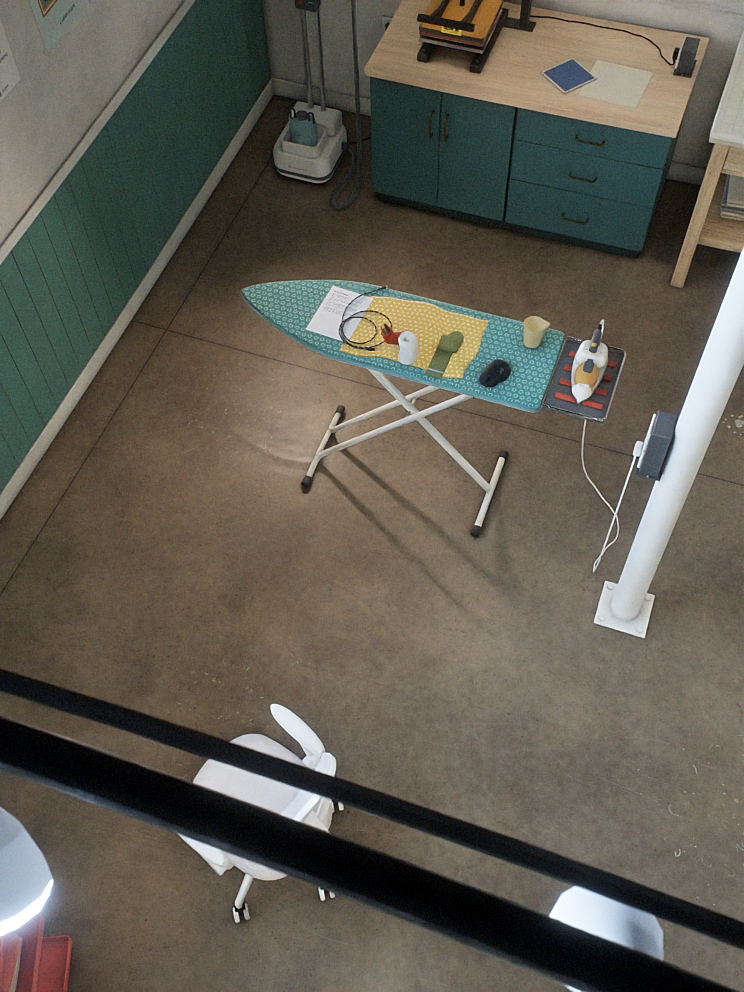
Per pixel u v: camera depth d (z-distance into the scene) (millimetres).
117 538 4503
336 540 4472
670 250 5341
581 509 4527
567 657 4158
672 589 4310
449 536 4469
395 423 4259
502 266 5315
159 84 4844
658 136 4677
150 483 4652
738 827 3799
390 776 3918
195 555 4449
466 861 3751
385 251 5392
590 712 4035
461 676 4124
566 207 5147
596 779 3897
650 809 3837
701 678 4101
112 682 4148
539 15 5068
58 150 4254
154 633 4257
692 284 5213
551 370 3788
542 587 4328
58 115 4194
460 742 3982
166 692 4119
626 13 5010
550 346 3848
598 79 4807
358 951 3605
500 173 5121
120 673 4168
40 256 4312
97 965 3607
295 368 4990
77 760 803
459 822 722
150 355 5052
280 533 4497
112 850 3804
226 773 3511
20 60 3894
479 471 4646
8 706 4108
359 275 5306
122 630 4268
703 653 4157
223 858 3229
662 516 3579
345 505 4566
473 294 5218
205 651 4209
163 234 5261
